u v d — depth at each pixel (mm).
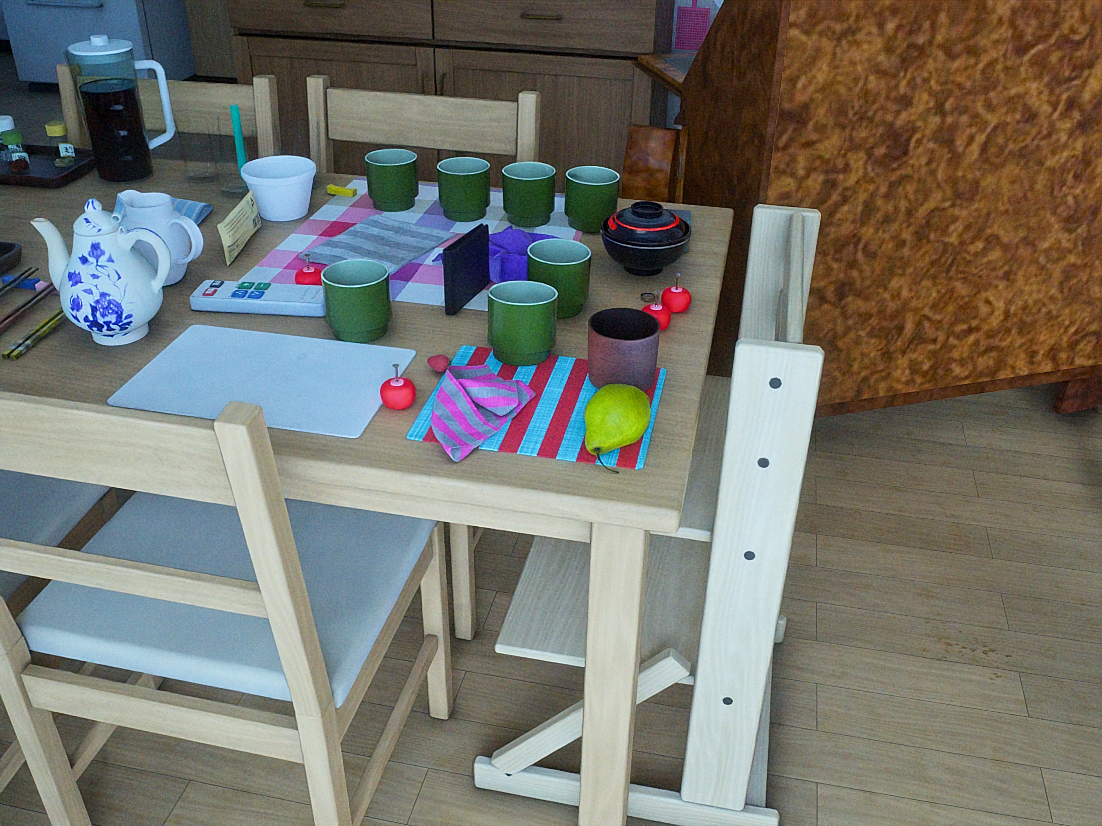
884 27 1890
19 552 1095
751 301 1552
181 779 1617
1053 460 2423
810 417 1149
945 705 1773
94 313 1220
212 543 1399
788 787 1624
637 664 1204
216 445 919
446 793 1605
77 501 1484
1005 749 1692
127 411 932
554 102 2981
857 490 2309
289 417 1133
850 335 2245
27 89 5103
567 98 2967
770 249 1504
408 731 1708
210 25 4950
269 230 1599
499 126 1850
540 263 1309
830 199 2051
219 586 1053
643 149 2307
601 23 2833
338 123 1918
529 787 1582
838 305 2193
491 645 1881
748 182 2037
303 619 1060
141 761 1645
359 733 1703
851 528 2191
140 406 1147
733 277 2164
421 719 1730
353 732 1704
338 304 1252
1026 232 2234
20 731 1294
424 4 2907
